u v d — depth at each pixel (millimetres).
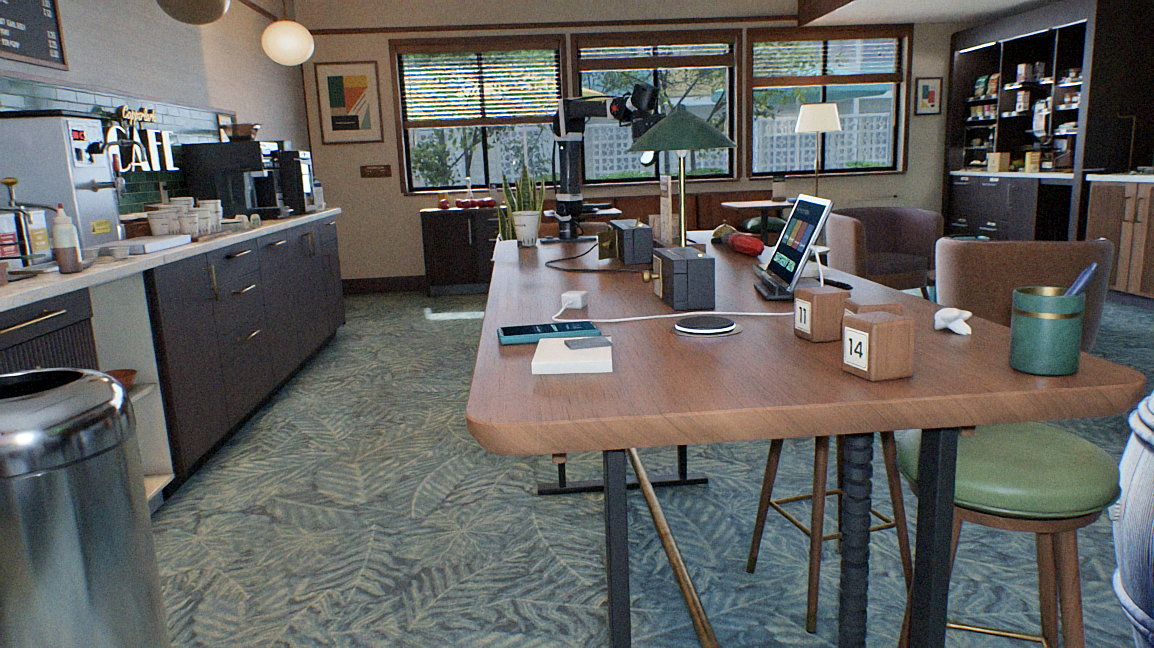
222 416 3242
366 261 7400
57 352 2124
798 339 1145
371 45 7020
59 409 1346
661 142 1682
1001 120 6864
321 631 2017
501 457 3155
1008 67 6776
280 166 4658
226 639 2000
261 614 2106
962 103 7391
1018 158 6922
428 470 3052
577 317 1371
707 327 1193
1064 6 5831
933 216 5191
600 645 1911
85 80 3436
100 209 2814
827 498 2662
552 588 2174
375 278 7422
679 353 1093
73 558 1368
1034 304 909
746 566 2247
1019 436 1364
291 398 4096
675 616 2018
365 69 7042
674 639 1922
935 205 7714
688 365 1029
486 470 3028
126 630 1460
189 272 2998
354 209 7295
